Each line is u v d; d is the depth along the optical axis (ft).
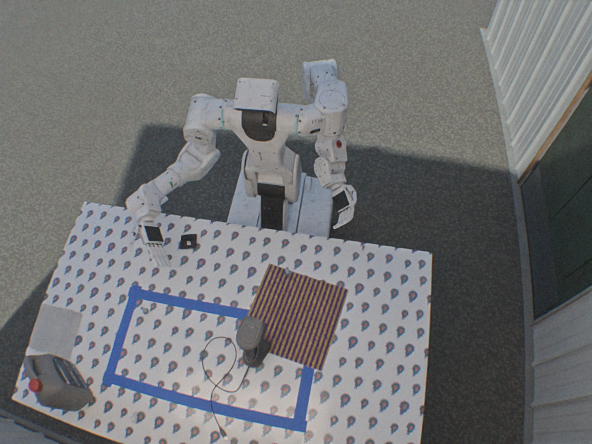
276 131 4.073
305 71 4.512
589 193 5.409
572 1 5.897
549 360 5.801
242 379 4.125
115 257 4.838
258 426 3.881
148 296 4.585
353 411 3.947
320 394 4.042
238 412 3.951
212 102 4.106
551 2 6.693
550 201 6.733
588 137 5.514
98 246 4.915
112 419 3.868
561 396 5.174
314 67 4.467
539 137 7.370
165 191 4.714
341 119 4.027
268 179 5.202
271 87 3.637
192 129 4.143
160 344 4.305
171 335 4.358
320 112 3.953
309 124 3.983
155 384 4.082
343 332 4.370
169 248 4.895
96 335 4.338
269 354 4.259
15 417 5.868
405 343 4.292
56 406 3.409
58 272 4.731
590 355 4.750
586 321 5.034
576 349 5.080
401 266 4.746
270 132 4.078
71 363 4.037
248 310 4.504
